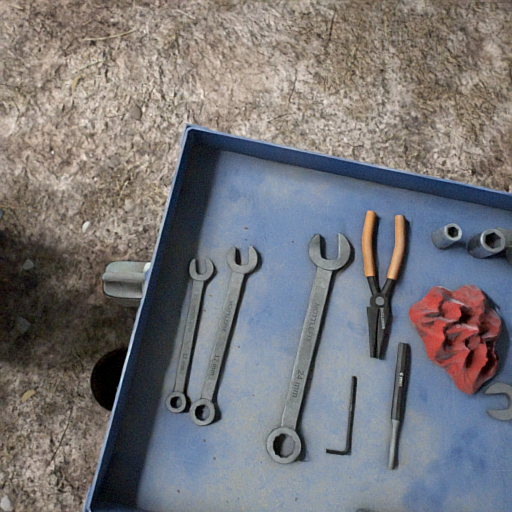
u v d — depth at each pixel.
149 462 0.557
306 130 1.563
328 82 1.604
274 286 0.606
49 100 1.569
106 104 1.570
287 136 1.557
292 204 0.630
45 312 1.417
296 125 1.566
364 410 0.575
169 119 1.562
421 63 1.627
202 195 0.631
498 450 0.568
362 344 0.592
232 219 0.624
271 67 1.612
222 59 1.615
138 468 0.556
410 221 0.628
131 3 1.656
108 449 0.535
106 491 0.549
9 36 1.618
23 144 1.533
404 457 0.564
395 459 0.563
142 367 0.581
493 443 0.569
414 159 1.548
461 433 0.571
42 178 1.509
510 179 1.539
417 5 1.677
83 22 1.636
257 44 1.630
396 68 1.620
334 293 0.605
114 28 1.633
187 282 0.605
